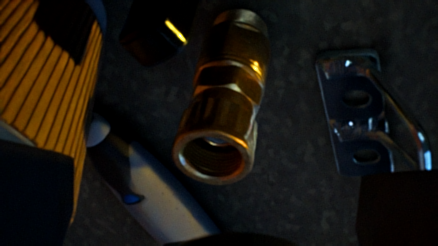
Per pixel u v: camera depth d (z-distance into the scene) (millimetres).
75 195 312
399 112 355
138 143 435
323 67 376
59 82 316
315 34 373
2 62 299
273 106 412
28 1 331
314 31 372
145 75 410
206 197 476
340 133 405
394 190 118
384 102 394
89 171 476
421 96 391
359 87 387
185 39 313
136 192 432
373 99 391
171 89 415
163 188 440
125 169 424
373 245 126
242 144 312
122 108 431
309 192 458
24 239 111
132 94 422
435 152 418
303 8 363
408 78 384
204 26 380
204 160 336
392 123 407
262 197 468
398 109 355
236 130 313
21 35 315
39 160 114
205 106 319
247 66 339
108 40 397
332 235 484
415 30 362
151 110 429
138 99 424
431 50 369
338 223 474
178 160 325
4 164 101
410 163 373
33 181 112
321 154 433
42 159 115
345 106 398
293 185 455
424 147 349
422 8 352
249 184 461
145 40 310
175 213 447
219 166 335
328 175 444
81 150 324
